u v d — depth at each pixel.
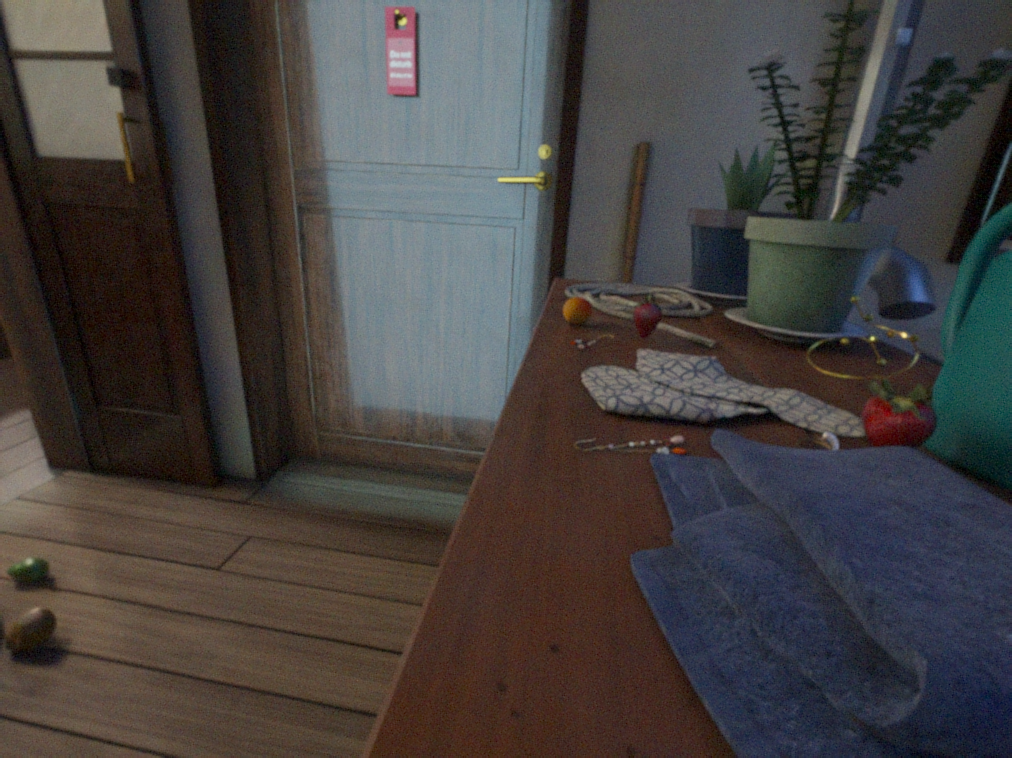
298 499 1.546
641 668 0.158
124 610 1.114
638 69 1.077
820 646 0.138
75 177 1.291
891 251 0.807
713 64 1.051
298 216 1.489
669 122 1.100
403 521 1.468
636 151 1.131
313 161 1.426
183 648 1.030
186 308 1.378
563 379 0.415
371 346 1.589
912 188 1.066
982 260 0.362
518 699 0.147
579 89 1.099
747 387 0.410
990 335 0.285
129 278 1.368
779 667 0.147
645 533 0.224
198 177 1.325
